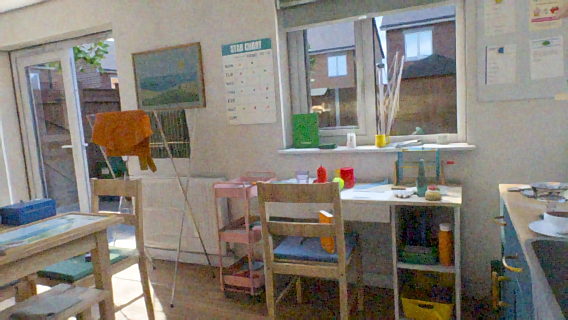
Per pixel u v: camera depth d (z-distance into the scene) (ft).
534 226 3.761
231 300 8.508
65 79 13.134
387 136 8.202
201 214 10.110
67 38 12.652
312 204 7.304
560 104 6.867
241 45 9.323
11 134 14.104
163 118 9.647
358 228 8.580
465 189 7.689
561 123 6.897
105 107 21.337
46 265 5.421
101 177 20.458
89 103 20.434
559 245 1.209
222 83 9.704
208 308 8.223
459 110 8.084
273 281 6.753
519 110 7.135
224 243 9.916
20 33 12.633
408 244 7.726
